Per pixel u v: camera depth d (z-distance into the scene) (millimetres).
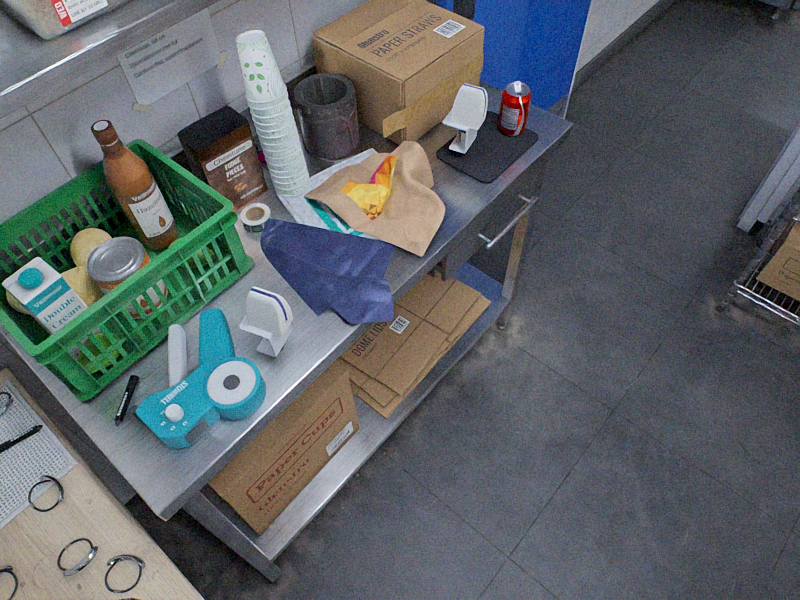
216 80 1256
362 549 1695
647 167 2573
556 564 1655
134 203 1058
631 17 2997
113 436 960
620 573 1636
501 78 1945
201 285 1123
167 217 1134
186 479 915
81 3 770
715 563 1641
